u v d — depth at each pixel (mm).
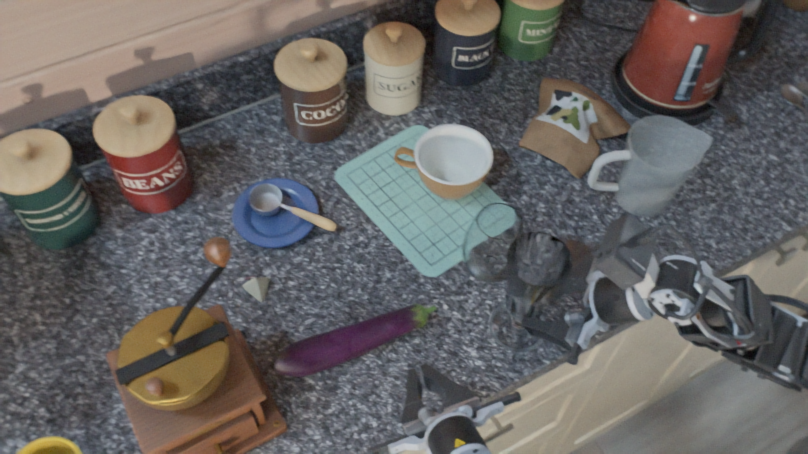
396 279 1084
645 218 1155
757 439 1902
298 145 1216
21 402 968
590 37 1376
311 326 1039
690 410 1940
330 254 1104
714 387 1976
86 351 1009
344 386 992
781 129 1265
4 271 1073
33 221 1035
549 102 1242
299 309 1053
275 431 944
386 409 976
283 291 1068
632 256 819
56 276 1071
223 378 878
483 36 1212
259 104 1263
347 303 1060
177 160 1083
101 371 994
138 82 1139
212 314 924
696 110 1250
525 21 1265
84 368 995
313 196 1144
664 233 1141
